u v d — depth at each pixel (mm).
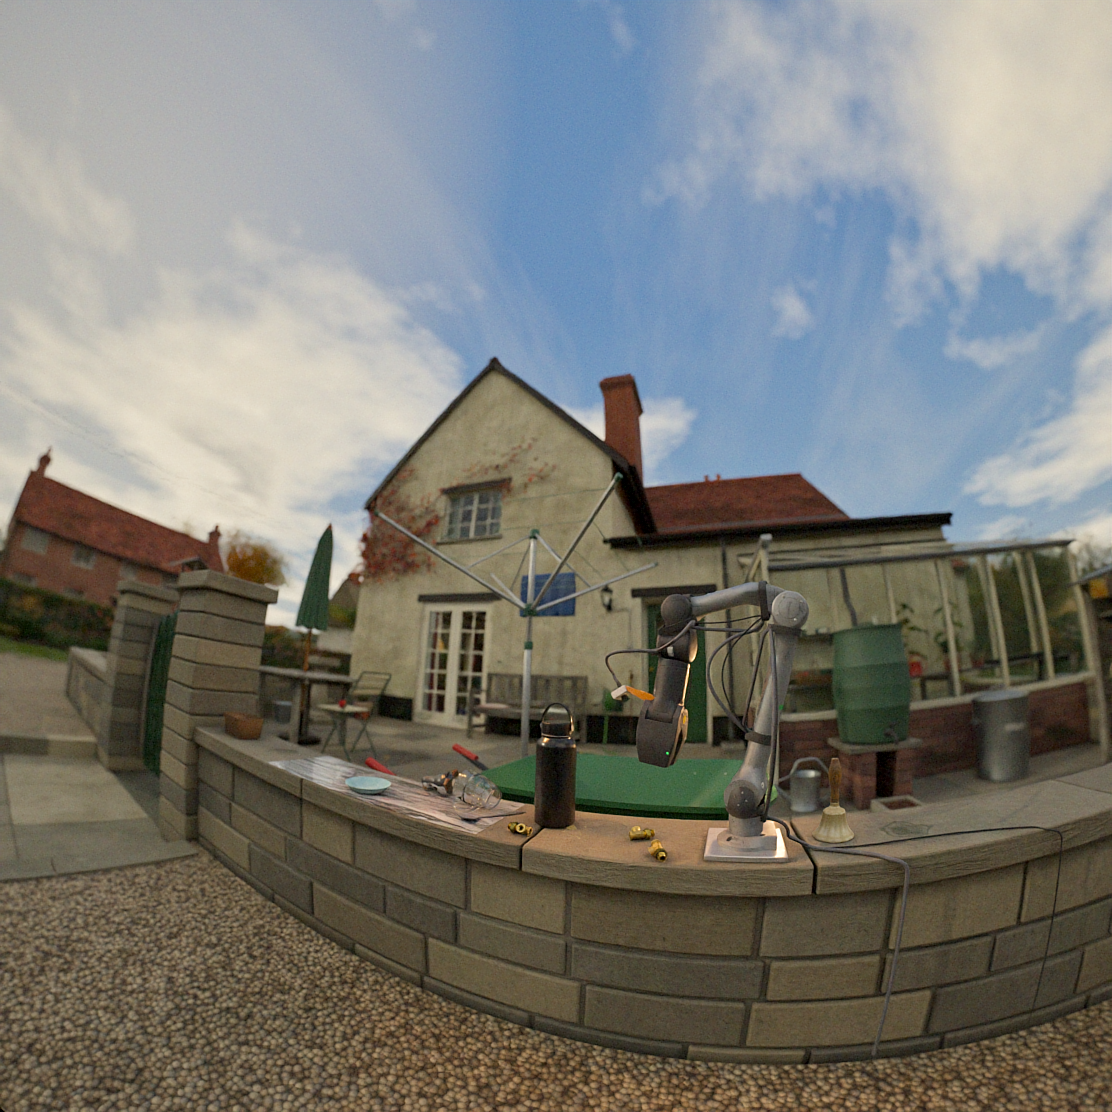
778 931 473
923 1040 283
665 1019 461
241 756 938
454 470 7174
